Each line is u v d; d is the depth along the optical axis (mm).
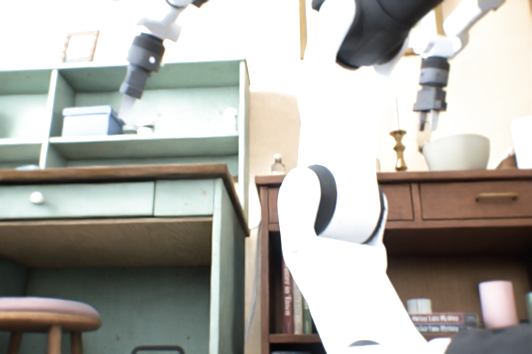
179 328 1733
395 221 1436
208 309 1745
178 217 1311
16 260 1717
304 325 1407
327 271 990
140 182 1327
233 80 1988
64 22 2226
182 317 1743
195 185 1315
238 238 1621
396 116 1630
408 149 1931
